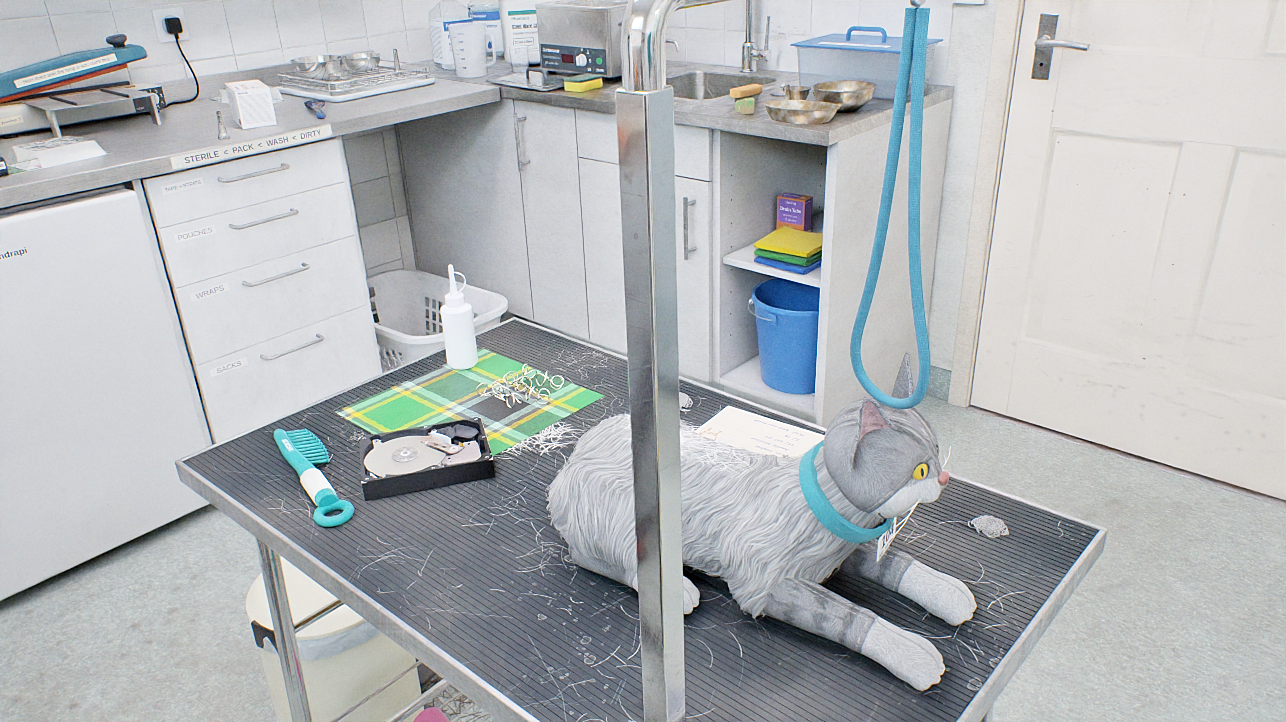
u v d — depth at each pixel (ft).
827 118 7.010
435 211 10.663
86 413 6.980
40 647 6.653
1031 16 7.554
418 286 10.568
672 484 1.704
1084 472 8.050
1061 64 7.529
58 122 7.821
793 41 8.993
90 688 6.279
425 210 10.788
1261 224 7.023
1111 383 8.138
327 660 5.003
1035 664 6.118
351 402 4.220
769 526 2.693
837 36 8.292
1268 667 6.043
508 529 3.312
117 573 7.351
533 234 9.647
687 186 8.051
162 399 7.366
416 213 10.931
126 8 8.372
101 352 6.942
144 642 6.644
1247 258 7.156
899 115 2.070
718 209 7.996
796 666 2.677
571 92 8.604
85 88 8.074
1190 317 7.545
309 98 8.812
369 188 10.610
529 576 3.080
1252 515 7.442
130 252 6.906
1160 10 6.979
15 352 6.533
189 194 7.194
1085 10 7.315
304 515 3.448
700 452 2.921
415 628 2.885
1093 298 8.001
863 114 7.267
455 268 10.790
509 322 4.946
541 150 9.126
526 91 8.788
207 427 7.861
